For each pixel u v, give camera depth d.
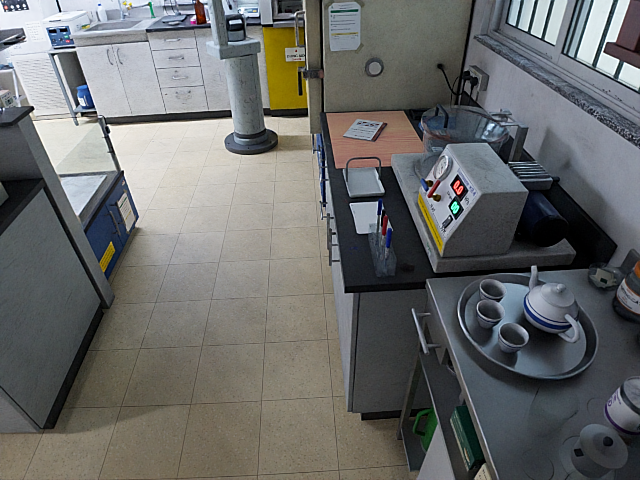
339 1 1.770
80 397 1.683
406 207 1.355
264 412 1.630
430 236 1.135
